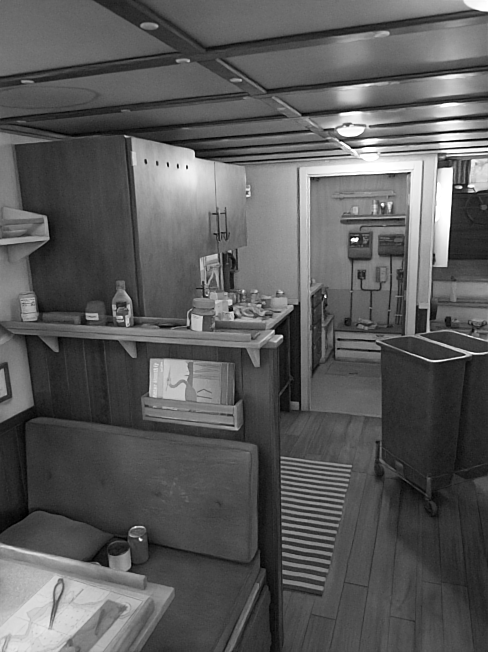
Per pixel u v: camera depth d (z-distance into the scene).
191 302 2.300
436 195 3.679
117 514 1.903
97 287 1.944
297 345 4.188
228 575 1.744
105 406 1.965
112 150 1.797
